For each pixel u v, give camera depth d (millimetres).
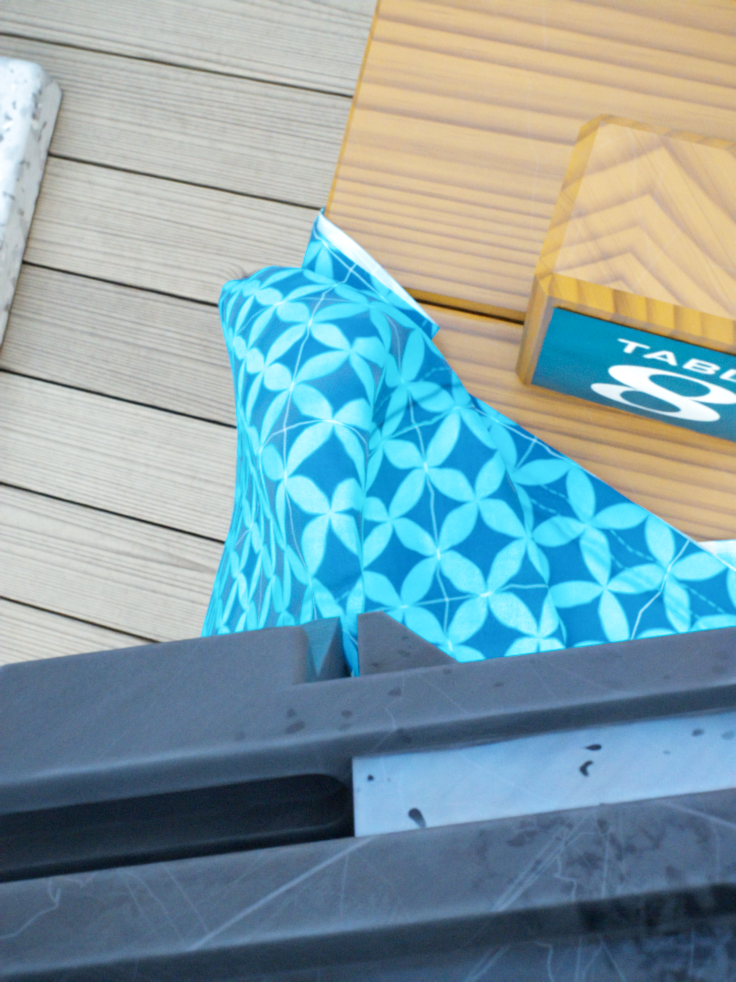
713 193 132
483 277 231
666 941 52
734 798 57
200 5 1036
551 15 230
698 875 52
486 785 64
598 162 135
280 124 1018
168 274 1034
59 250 1056
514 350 229
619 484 224
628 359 163
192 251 1031
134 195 1043
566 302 139
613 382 187
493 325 230
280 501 161
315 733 67
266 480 173
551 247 137
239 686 74
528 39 231
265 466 173
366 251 236
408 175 234
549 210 229
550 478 224
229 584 234
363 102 237
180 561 1024
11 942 54
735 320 131
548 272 136
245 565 221
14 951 54
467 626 214
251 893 55
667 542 218
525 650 208
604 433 225
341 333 185
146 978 53
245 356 207
